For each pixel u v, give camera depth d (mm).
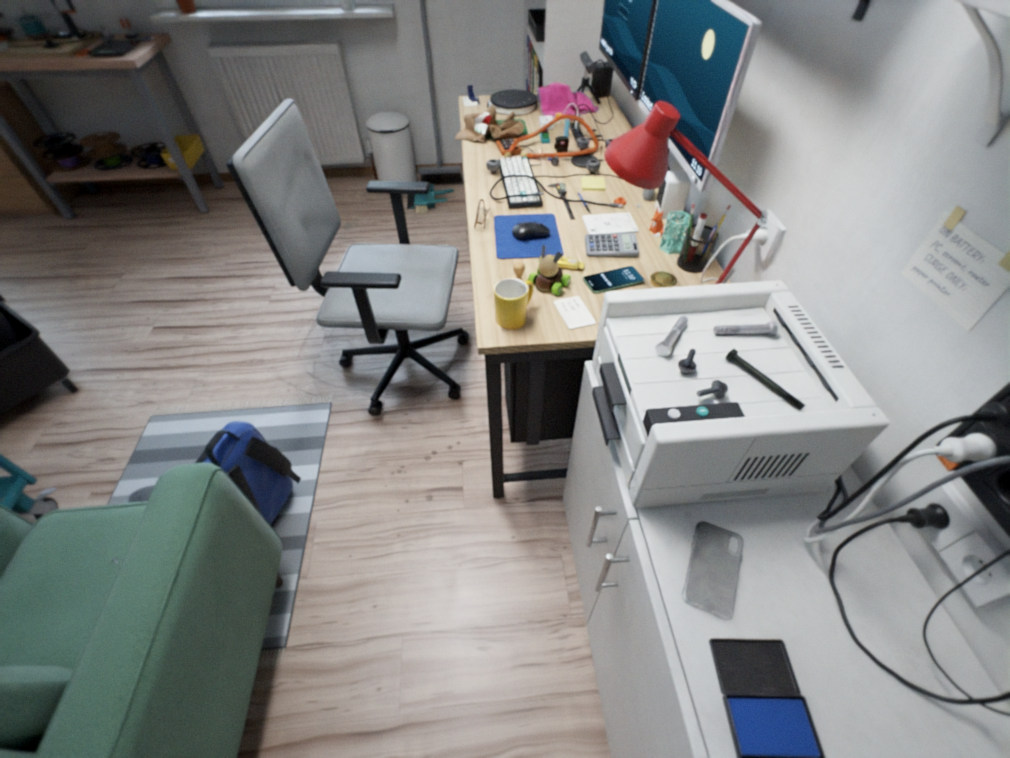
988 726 671
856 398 774
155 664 859
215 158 3107
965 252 698
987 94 658
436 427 1894
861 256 883
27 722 776
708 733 665
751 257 1225
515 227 1404
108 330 2267
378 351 2032
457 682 1331
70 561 1124
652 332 928
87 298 2420
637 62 1486
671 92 1264
